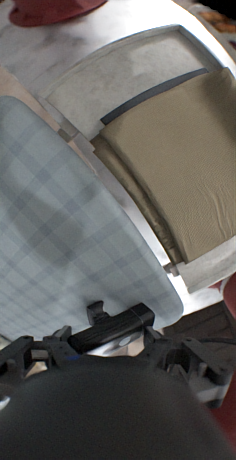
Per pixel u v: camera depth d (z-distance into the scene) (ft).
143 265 0.450
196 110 0.202
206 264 0.494
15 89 1.590
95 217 0.380
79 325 0.706
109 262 0.459
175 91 0.183
